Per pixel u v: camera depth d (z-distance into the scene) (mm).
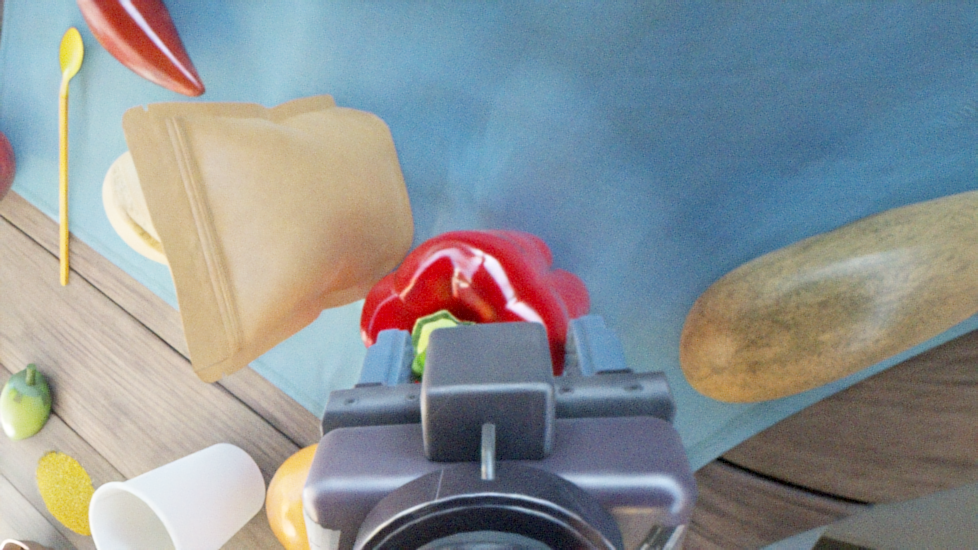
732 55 245
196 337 283
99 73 430
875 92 238
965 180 236
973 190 237
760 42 243
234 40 353
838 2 237
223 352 289
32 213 546
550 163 272
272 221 287
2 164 498
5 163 500
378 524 170
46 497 696
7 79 492
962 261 216
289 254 293
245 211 283
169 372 515
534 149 271
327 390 421
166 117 262
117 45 363
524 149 273
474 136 291
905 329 222
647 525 150
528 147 272
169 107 263
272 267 292
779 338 224
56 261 552
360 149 306
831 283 219
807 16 239
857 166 240
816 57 240
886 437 260
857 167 240
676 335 270
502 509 151
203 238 275
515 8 268
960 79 234
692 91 250
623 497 149
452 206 313
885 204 240
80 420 627
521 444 162
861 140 239
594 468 154
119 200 410
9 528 839
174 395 522
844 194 241
